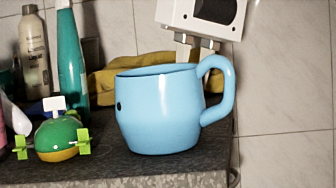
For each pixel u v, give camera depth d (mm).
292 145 1174
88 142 614
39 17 1253
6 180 595
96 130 780
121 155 624
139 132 590
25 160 671
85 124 802
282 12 1113
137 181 538
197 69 580
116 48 1224
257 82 1162
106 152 648
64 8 792
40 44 1159
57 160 627
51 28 1252
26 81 1171
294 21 1111
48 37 1260
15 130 765
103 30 1222
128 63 1160
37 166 634
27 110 991
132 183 539
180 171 532
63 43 783
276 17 1119
